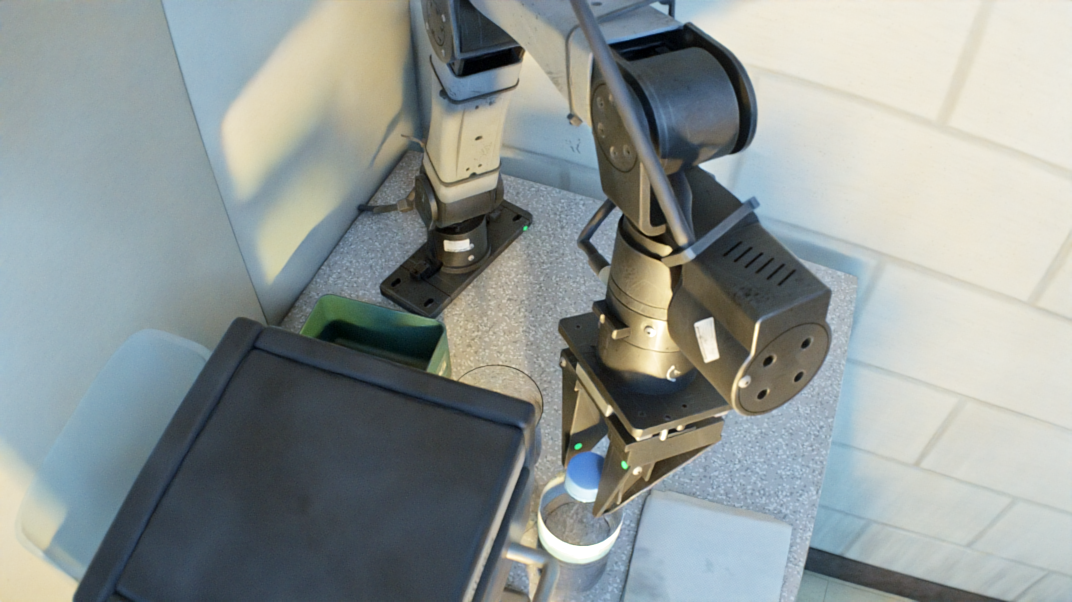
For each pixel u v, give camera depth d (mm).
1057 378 936
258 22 650
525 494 415
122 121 532
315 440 387
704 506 712
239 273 750
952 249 868
